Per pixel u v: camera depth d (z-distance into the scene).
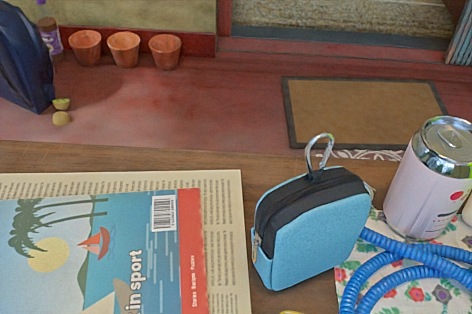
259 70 1.865
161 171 0.480
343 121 1.668
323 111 1.700
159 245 0.417
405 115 1.707
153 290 0.387
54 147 0.517
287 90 1.773
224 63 1.885
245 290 0.395
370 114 1.701
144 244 0.417
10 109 1.641
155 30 1.818
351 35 2.063
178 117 1.653
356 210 0.361
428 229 0.434
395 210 0.443
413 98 1.777
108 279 0.392
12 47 1.423
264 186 0.493
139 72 1.818
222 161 0.514
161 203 0.448
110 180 0.469
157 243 0.418
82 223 0.429
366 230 0.435
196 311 0.377
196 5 1.744
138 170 0.500
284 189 0.351
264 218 0.347
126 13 1.777
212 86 1.781
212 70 1.850
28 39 1.457
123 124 1.615
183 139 1.579
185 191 0.459
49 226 0.425
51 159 0.504
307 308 0.402
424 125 0.398
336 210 0.349
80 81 1.763
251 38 2.016
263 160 0.518
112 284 0.389
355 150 1.581
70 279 0.390
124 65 1.812
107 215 0.436
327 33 2.064
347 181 0.357
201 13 1.768
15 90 1.534
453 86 1.857
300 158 0.523
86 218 0.433
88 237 0.419
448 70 1.932
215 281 0.399
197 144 1.566
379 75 1.880
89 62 1.807
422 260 0.411
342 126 1.650
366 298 0.396
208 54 1.892
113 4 1.749
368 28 2.122
